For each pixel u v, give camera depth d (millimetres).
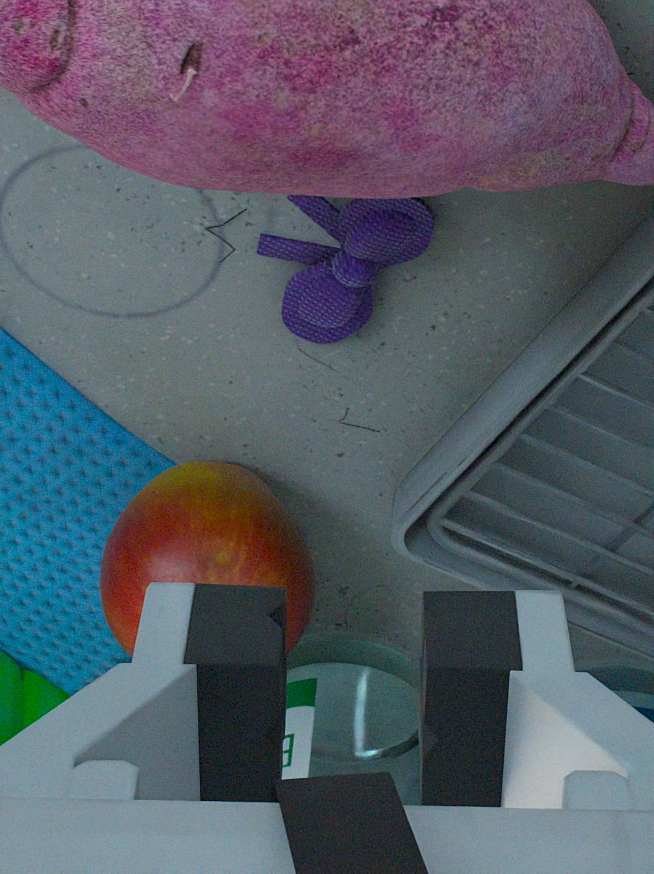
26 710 606
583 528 547
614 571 561
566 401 509
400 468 540
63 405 526
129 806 150
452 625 189
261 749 188
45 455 542
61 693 625
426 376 511
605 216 466
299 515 558
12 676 610
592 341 474
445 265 481
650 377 500
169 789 184
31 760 167
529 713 180
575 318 472
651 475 528
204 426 532
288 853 144
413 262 481
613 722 174
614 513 541
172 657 183
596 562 539
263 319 500
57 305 502
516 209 466
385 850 141
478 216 468
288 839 143
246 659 184
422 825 148
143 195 471
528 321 494
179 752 184
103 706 175
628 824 149
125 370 518
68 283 495
